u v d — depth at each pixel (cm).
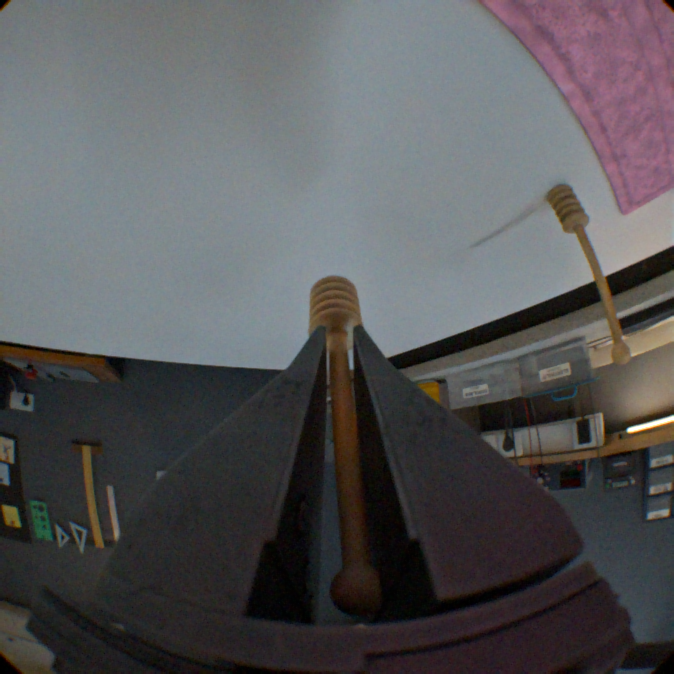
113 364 88.0
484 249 19.6
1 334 23.2
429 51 6.3
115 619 58.3
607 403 63.3
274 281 22.5
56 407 86.5
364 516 5.3
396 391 5.3
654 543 30.6
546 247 19.0
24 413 74.0
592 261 11.2
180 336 33.2
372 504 5.2
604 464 49.2
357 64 7.0
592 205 13.2
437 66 6.8
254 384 150.5
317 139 10.4
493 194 13.7
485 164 11.6
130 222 13.0
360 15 5.1
